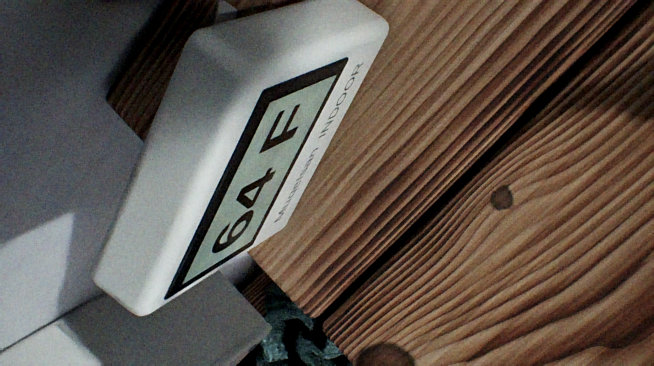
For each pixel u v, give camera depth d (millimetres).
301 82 242
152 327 589
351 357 323
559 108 268
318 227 314
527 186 279
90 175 404
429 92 284
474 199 287
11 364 513
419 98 286
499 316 294
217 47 222
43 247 433
